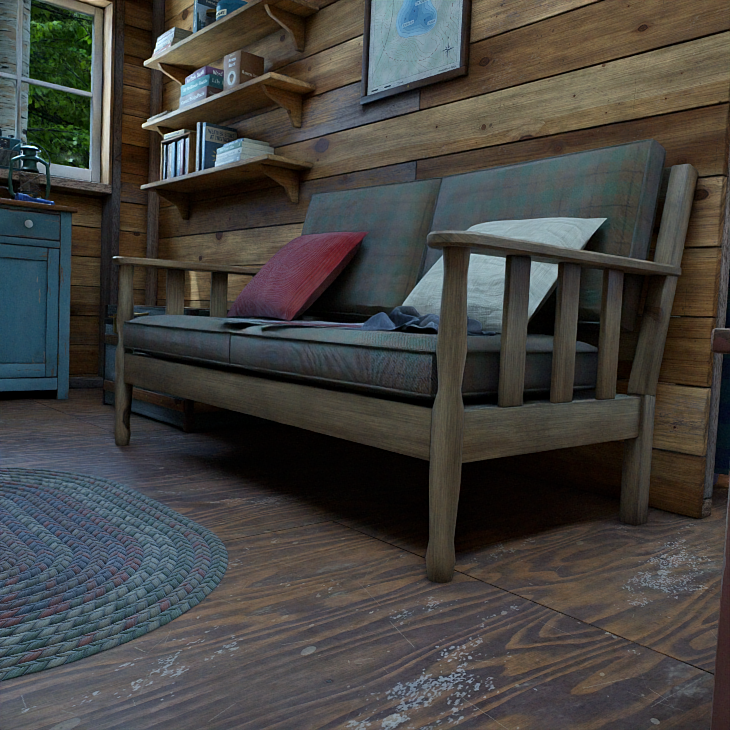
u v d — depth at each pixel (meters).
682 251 1.666
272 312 2.190
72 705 0.807
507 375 1.313
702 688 0.909
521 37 2.087
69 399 3.286
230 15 2.921
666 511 1.773
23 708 0.796
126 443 2.289
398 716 0.814
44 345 3.211
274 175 2.848
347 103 2.692
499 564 1.334
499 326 1.520
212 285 2.456
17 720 0.773
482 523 1.597
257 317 2.338
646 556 1.419
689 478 1.723
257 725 0.784
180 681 0.869
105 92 3.758
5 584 1.129
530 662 0.957
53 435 2.401
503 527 1.573
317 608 1.100
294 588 1.175
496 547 1.433
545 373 1.450
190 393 1.916
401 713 0.821
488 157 2.182
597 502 1.831
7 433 2.399
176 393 1.979
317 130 2.834
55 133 8.287
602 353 1.515
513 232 1.683
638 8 1.814
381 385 1.333
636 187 1.649
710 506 1.745
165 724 0.778
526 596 1.186
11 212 3.076
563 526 1.602
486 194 1.961
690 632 1.074
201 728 0.774
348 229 2.386
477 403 1.361
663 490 1.772
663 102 1.766
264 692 0.852
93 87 3.766
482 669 0.932
